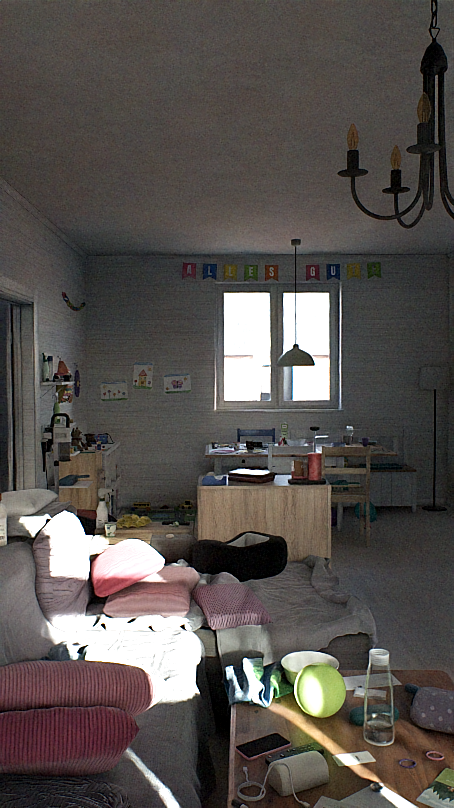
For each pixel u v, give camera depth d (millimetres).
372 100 3359
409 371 8020
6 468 6733
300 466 4434
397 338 8002
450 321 7949
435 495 8085
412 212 5792
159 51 2828
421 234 6752
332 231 6581
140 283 7923
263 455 6642
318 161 4348
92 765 1748
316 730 2174
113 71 3016
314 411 7979
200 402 7991
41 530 3127
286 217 5959
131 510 7797
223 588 3189
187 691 2506
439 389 8035
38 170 4510
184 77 3082
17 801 1536
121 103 3380
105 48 2799
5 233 4876
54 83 3139
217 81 3127
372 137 3900
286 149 4106
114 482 7346
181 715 2305
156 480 8019
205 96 3299
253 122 3652
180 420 7995
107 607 3098
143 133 3813
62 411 6674
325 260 7950
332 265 7927
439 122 2005
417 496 8082
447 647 3969
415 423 8046
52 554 2952
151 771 1984
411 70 3022
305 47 2800
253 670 2520
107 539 4188
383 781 1903
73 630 3027
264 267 7941
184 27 2630
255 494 4210
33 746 1605
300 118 3597
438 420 8049
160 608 3103
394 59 2913
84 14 2529
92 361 7949
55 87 3183
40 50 2813
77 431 6749
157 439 8000
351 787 1877
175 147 4057
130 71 3017
